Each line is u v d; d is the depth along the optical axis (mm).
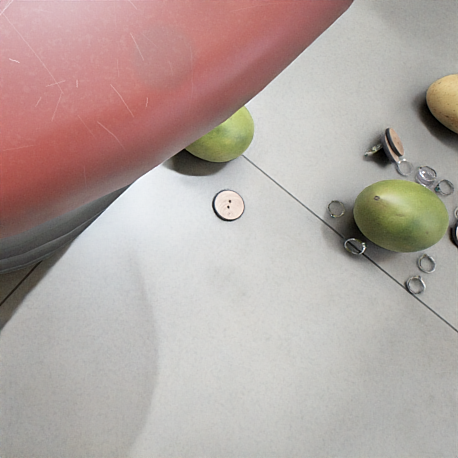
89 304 482
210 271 493
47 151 69
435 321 484
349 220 510
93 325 477
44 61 68
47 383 461
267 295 488
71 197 78
